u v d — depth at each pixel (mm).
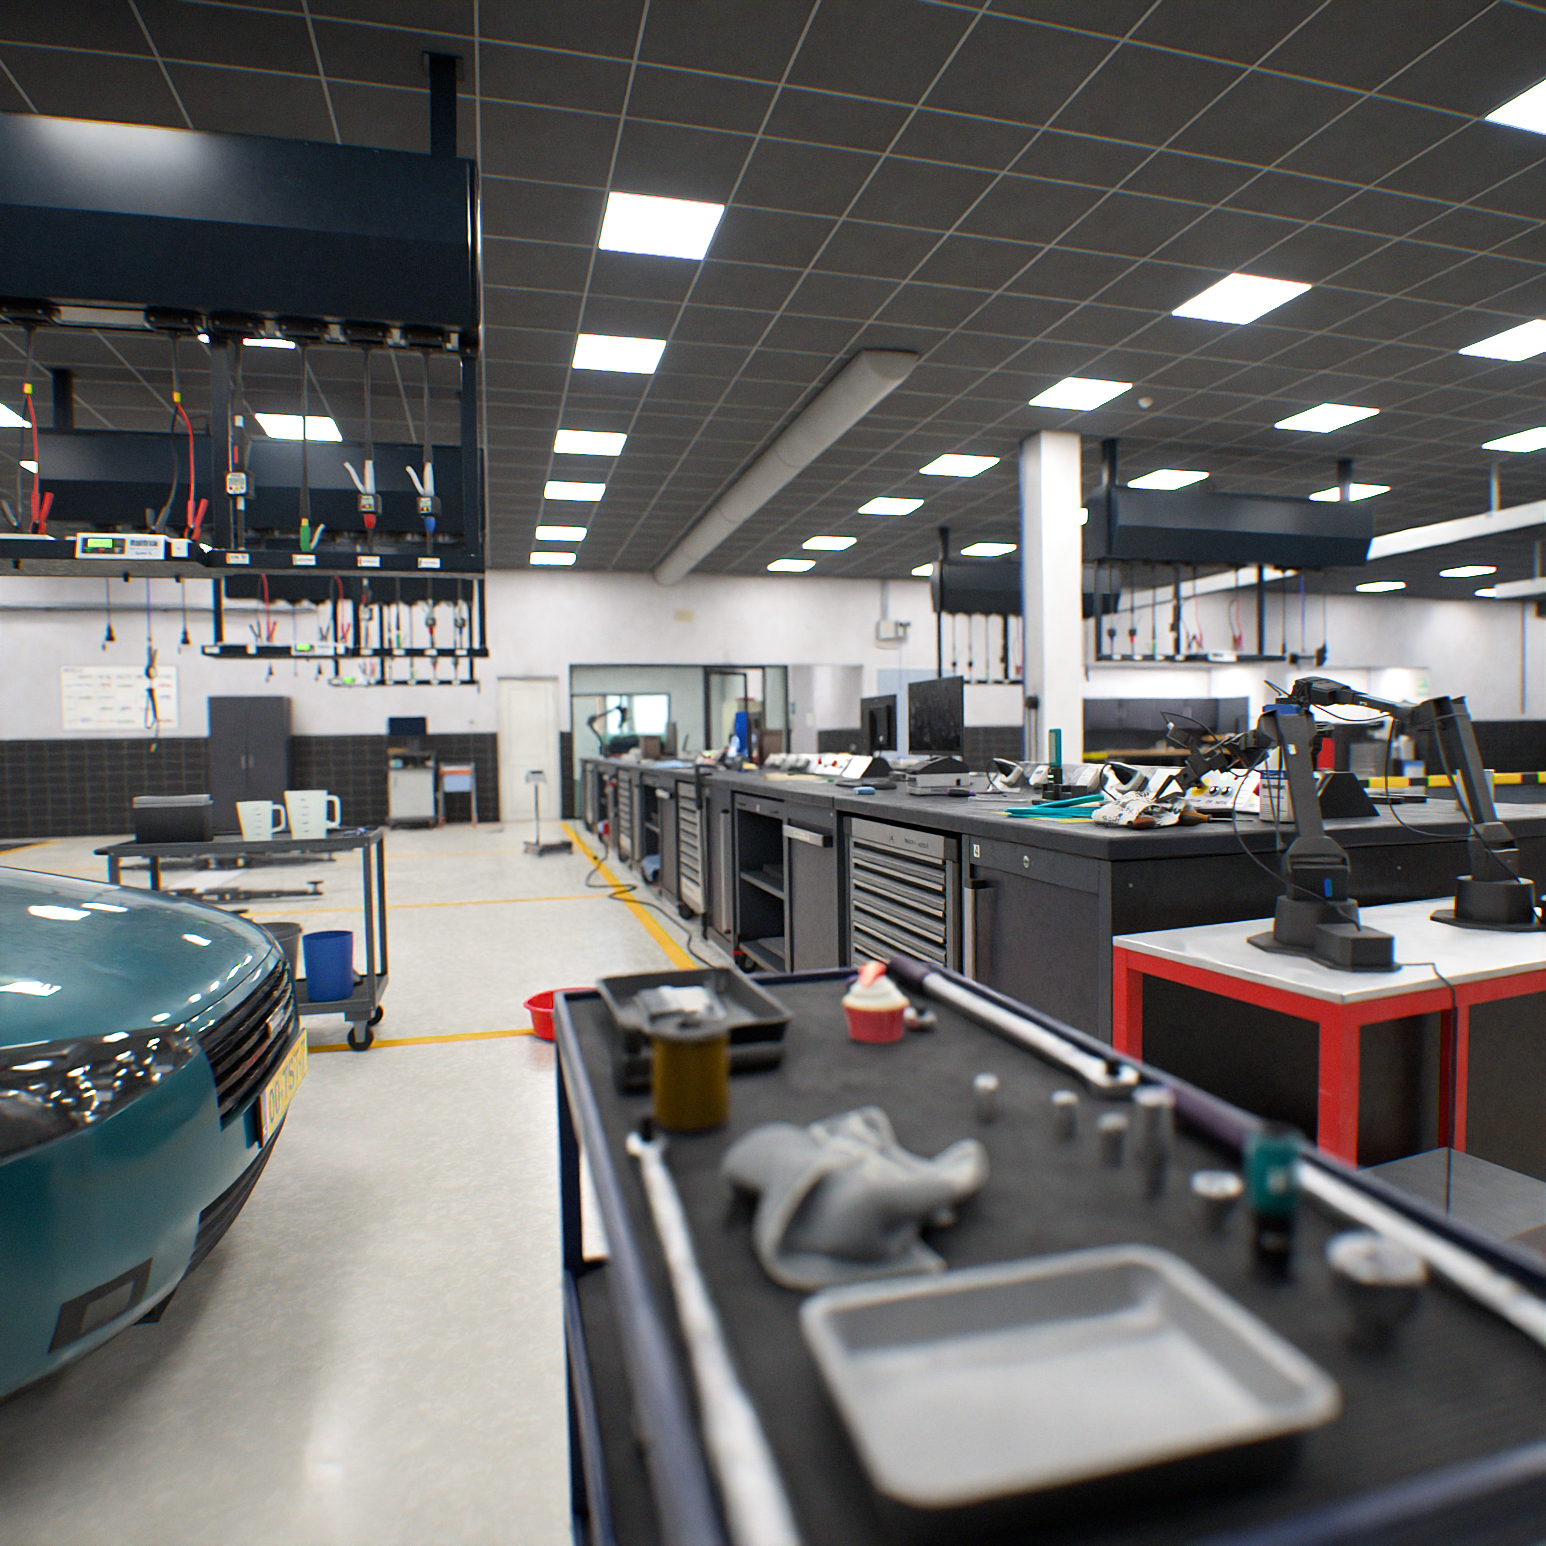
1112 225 5274
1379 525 13089
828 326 6564
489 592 15439
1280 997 1519
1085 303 6240
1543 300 6176
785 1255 613
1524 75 4005
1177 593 9526
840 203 5032
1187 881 2072
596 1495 878
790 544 13968
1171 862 2060
